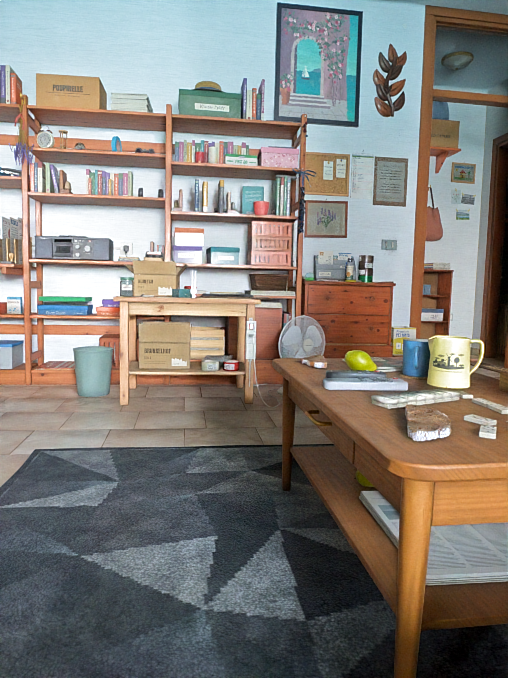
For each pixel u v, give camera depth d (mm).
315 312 3433
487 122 5100
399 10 3591
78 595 1033
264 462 1864
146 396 2956
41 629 920
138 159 3229
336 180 3646
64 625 940
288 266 3337
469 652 892
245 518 1404
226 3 3426
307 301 3422
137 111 3113
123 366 2706
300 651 887
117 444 2048
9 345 3175
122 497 1523
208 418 2493
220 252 3282
